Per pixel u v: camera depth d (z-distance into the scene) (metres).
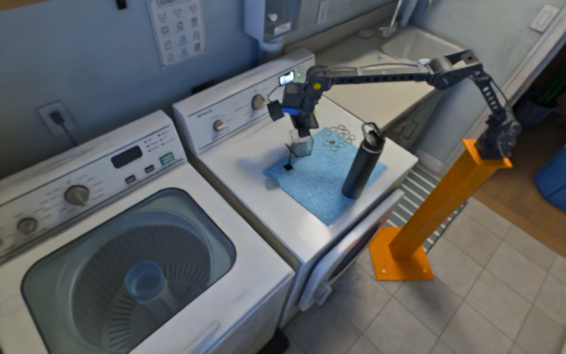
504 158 1.194
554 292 1.943
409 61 2.108
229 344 0.932
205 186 1.074
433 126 2.310
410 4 1.909
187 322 0.804
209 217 0.998
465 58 0.955
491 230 2.193
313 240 1.012
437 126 2.287
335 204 1.101
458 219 2.229
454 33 1.900
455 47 1.894
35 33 0.827
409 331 1.732
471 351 1.694
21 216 0.870
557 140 2.868
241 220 1.002
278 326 1.625
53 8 0.821
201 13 1.123
